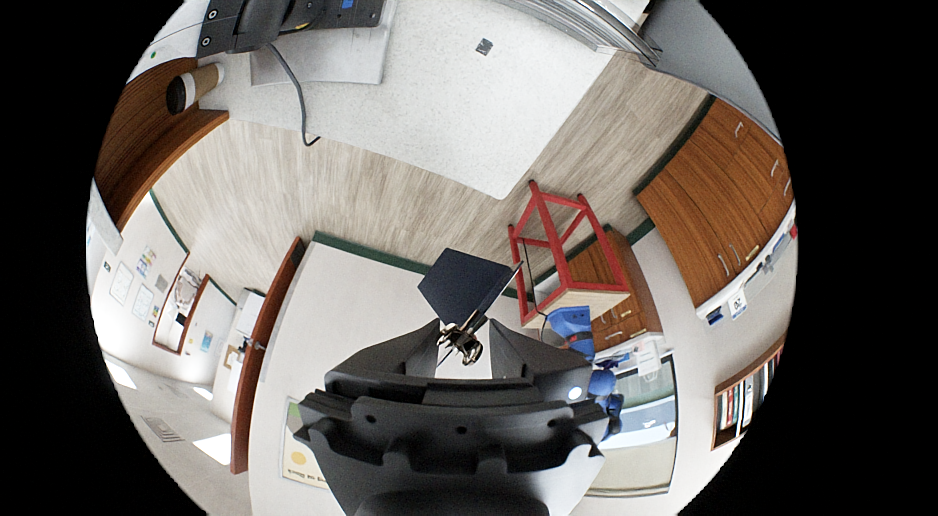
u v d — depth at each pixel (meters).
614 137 0.807
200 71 0.088
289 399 0.848
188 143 0.138
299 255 1.685
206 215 1.476
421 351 0.082
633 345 0.822
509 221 1.375
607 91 0.635
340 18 0.124
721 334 0.393
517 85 0.203
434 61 0.189
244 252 1.995
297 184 1.214
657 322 0.852
